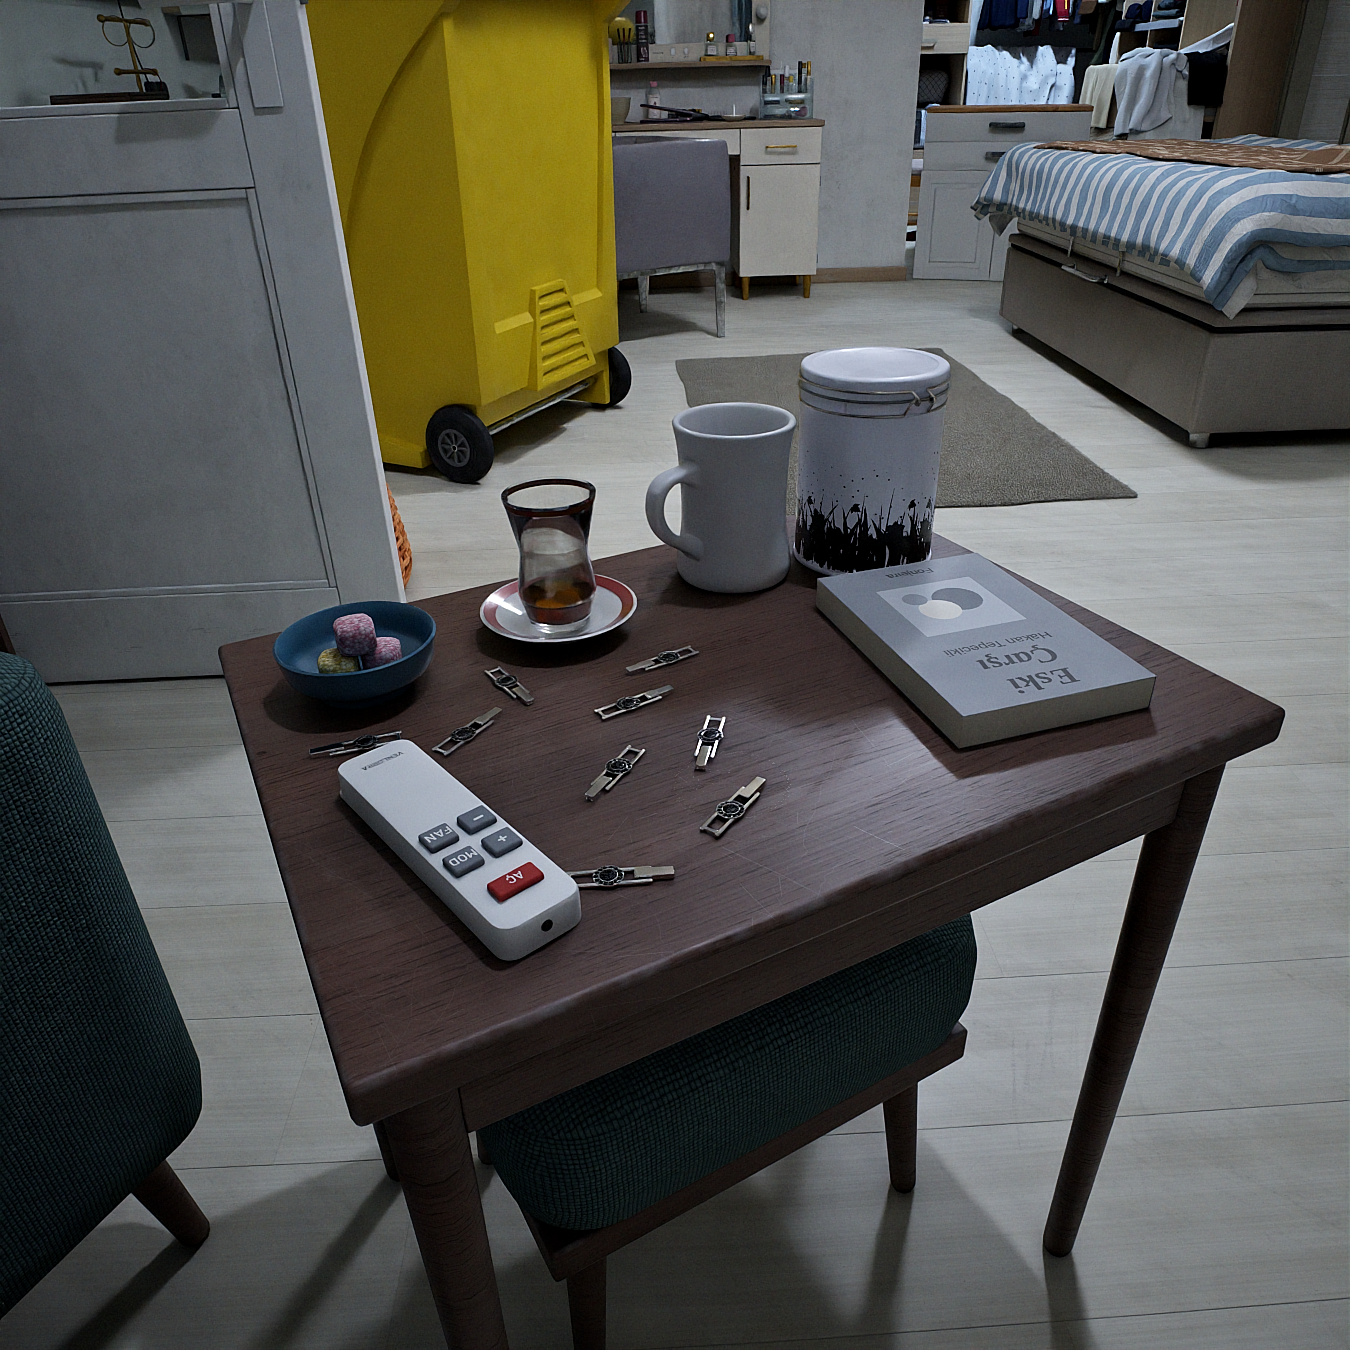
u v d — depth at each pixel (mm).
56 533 1696
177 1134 806
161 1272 911
